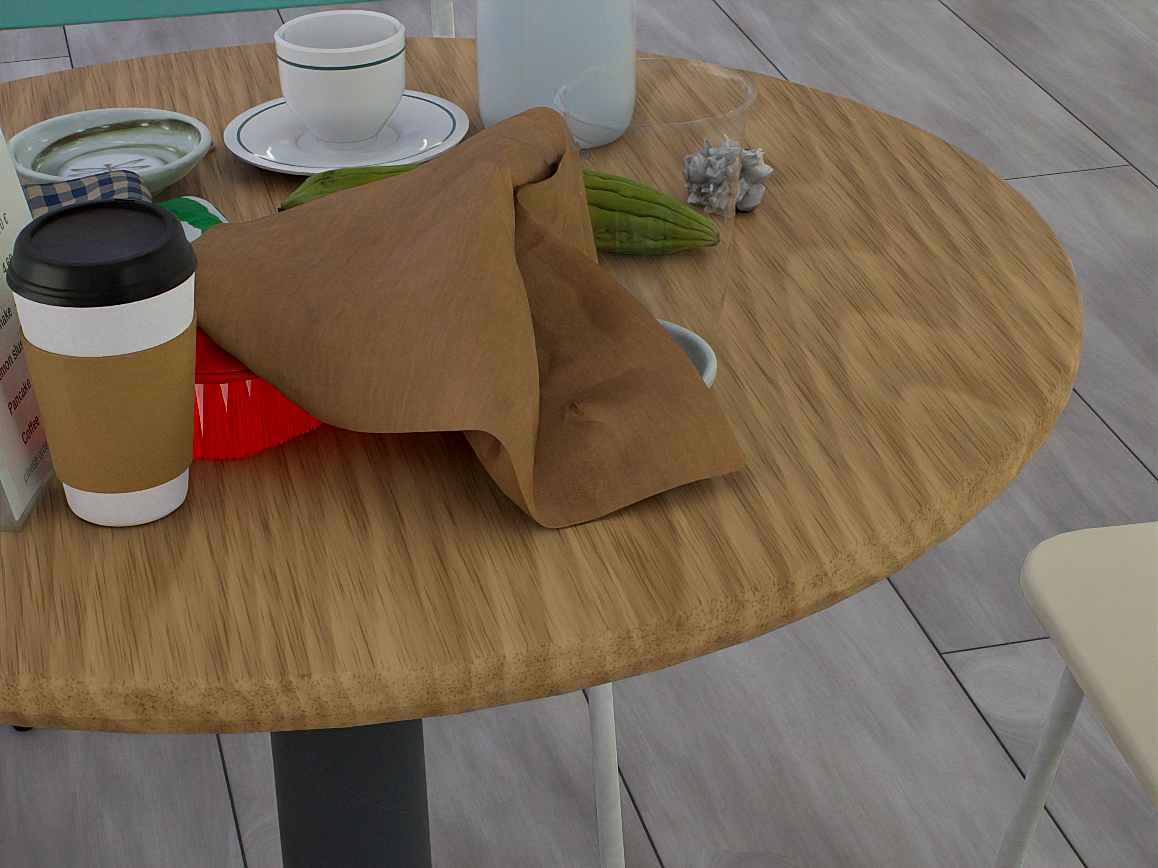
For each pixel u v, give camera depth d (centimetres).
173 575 96.0
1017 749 218.5
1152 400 273.6
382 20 131.8
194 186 129.2
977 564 245.2
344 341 99.3
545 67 129.3
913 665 230.3
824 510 98.9
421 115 134.1
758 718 223.7
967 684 227.4
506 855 207.7
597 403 101.3
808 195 125.9
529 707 226.2
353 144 131.1
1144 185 324.6
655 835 209.5
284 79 129.6
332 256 103.2
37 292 94.2
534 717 224.8
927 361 109.7
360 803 127.0
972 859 205.5
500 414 95.9
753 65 367.0
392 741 126.5
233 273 101.8
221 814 213.7
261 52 146.4
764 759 218.3
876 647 233.0
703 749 219.9
